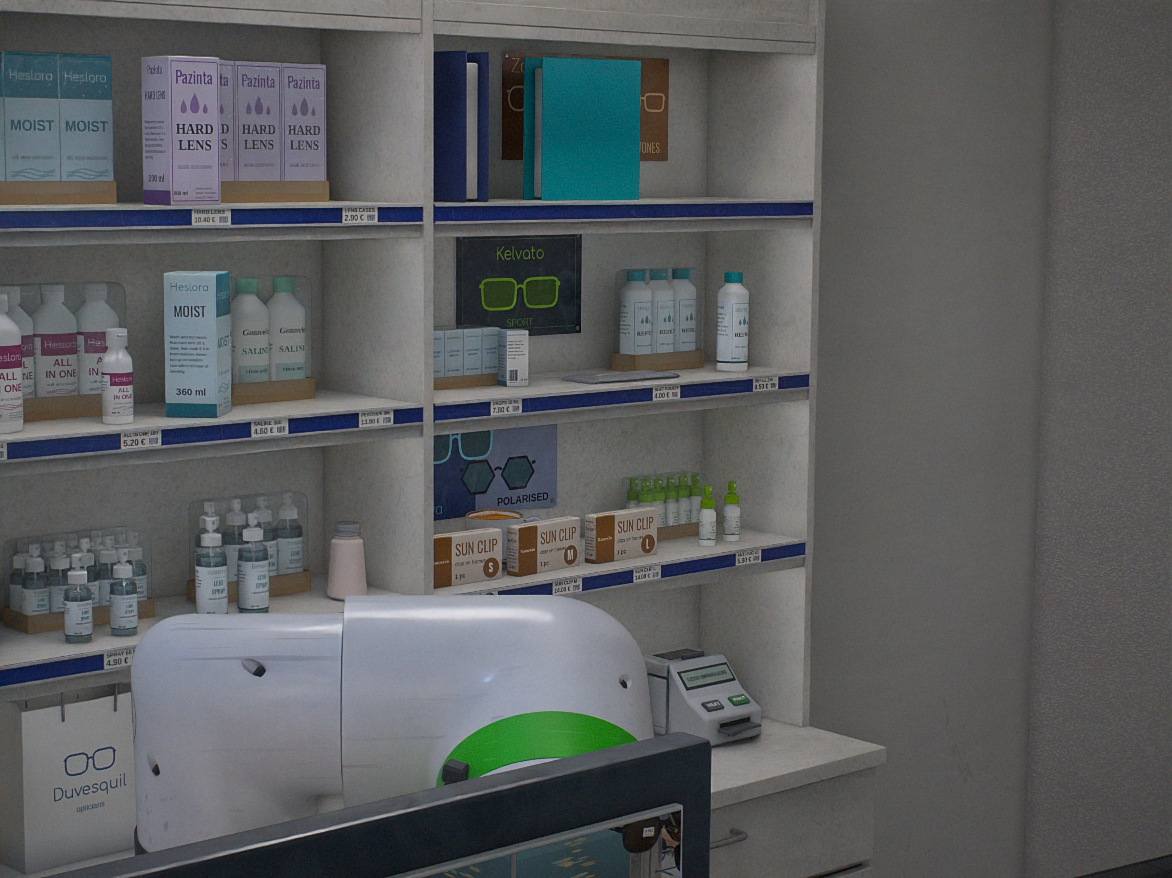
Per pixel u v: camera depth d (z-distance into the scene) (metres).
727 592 3.802
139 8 2.742
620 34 3.273
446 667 1.217
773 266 3.658
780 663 3.719
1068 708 4.470
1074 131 4.348
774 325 3.667
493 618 1.240
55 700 3.020
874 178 4.060
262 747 1.218
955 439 4.294
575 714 1.186
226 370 2.949
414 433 3.095
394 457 3.156
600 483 3.669
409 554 3.148
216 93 2.856
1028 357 4.420
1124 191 4.271
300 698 1.217
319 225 2.944
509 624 1.237
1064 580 4.452
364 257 3.173
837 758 3.506
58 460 2.732
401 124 3.082
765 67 3.636
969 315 4.283
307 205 2.928
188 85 2.827
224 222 2.849
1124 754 4.376
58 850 2.938
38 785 2.906
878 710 4.224
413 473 3.125
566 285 3.570
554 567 3.360
